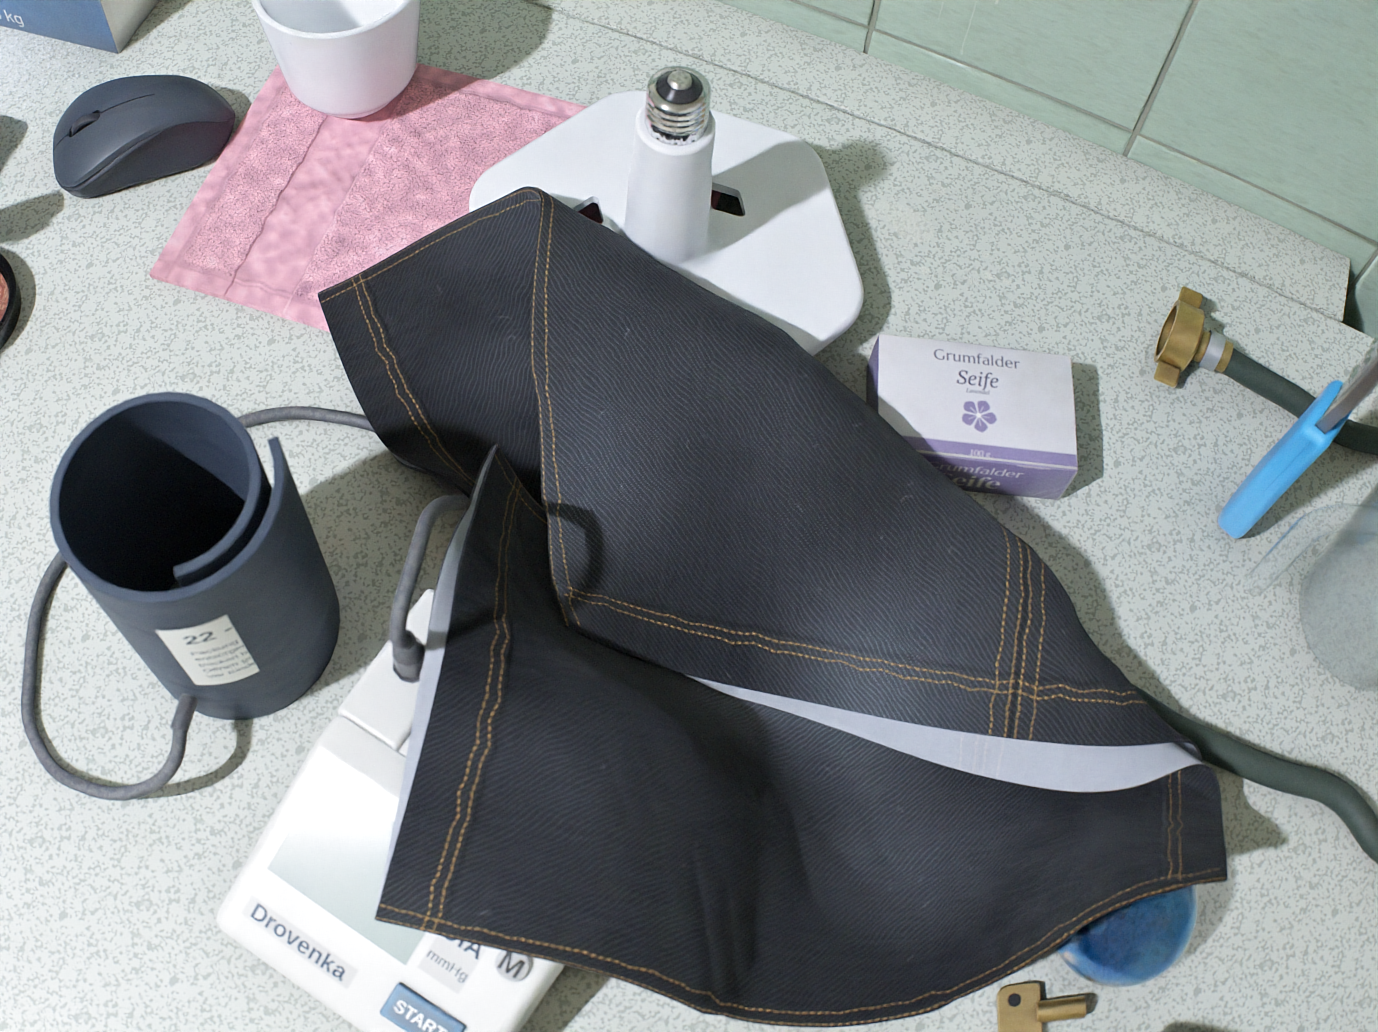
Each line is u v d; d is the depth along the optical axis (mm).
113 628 601
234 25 763
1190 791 536
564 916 487
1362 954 522
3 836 558
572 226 623
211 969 534
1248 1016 514
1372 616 594
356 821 511
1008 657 548
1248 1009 515
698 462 598
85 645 598
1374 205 649
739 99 732
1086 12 650
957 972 501
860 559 572
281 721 582
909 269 682
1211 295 676
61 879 550
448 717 508
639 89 735
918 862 546
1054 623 547
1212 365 637
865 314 670
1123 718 538
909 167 711
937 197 702
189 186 710
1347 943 525
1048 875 510
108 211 704
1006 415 610
